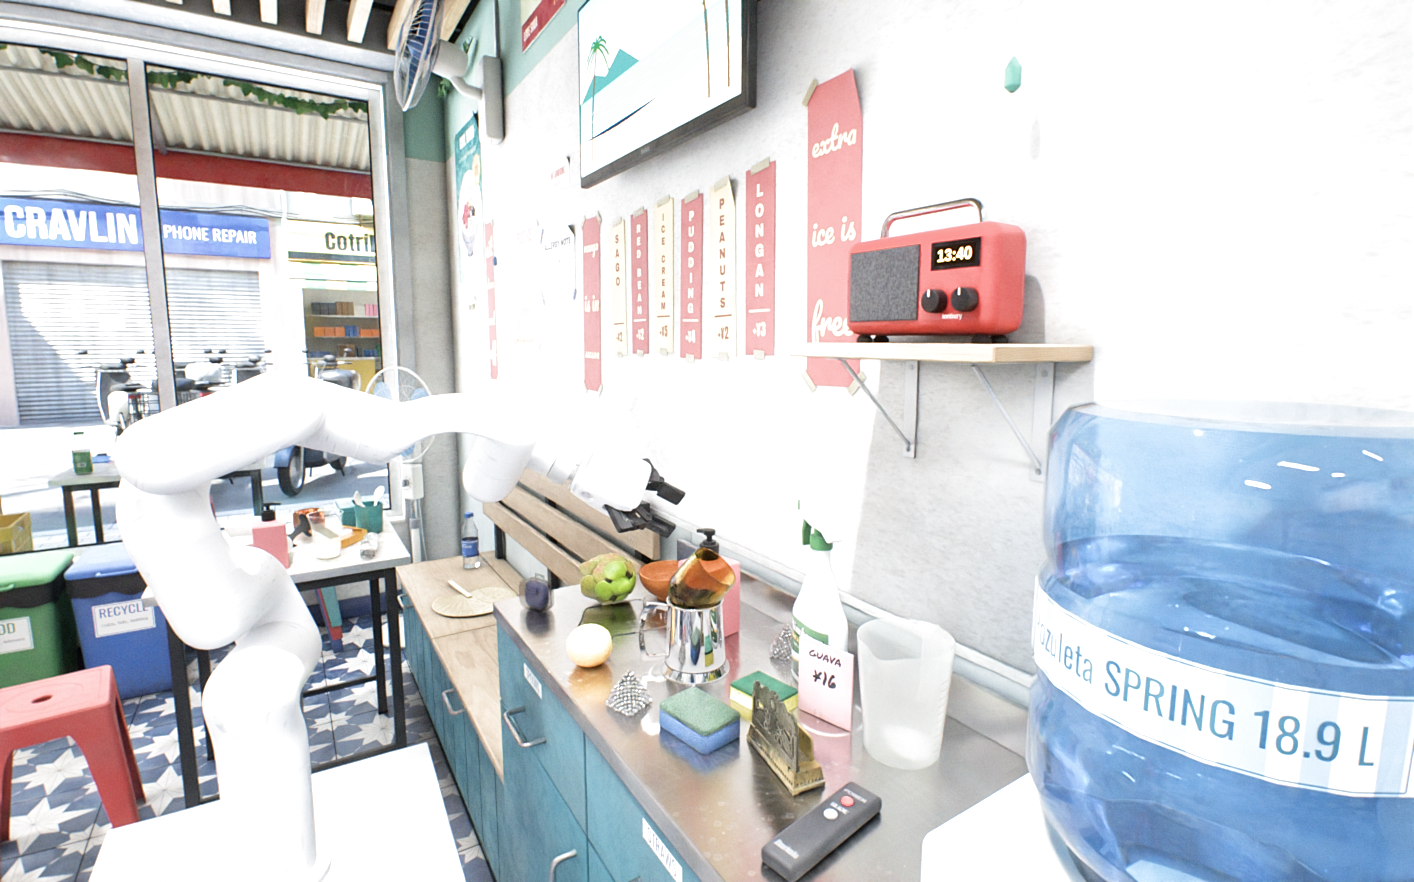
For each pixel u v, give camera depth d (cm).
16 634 233.4
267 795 80.2
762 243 121.6
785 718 76.5
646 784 76.3
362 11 256.2
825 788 75.7
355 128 403.2
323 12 256.8
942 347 68.5
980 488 86.8
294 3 270.5
